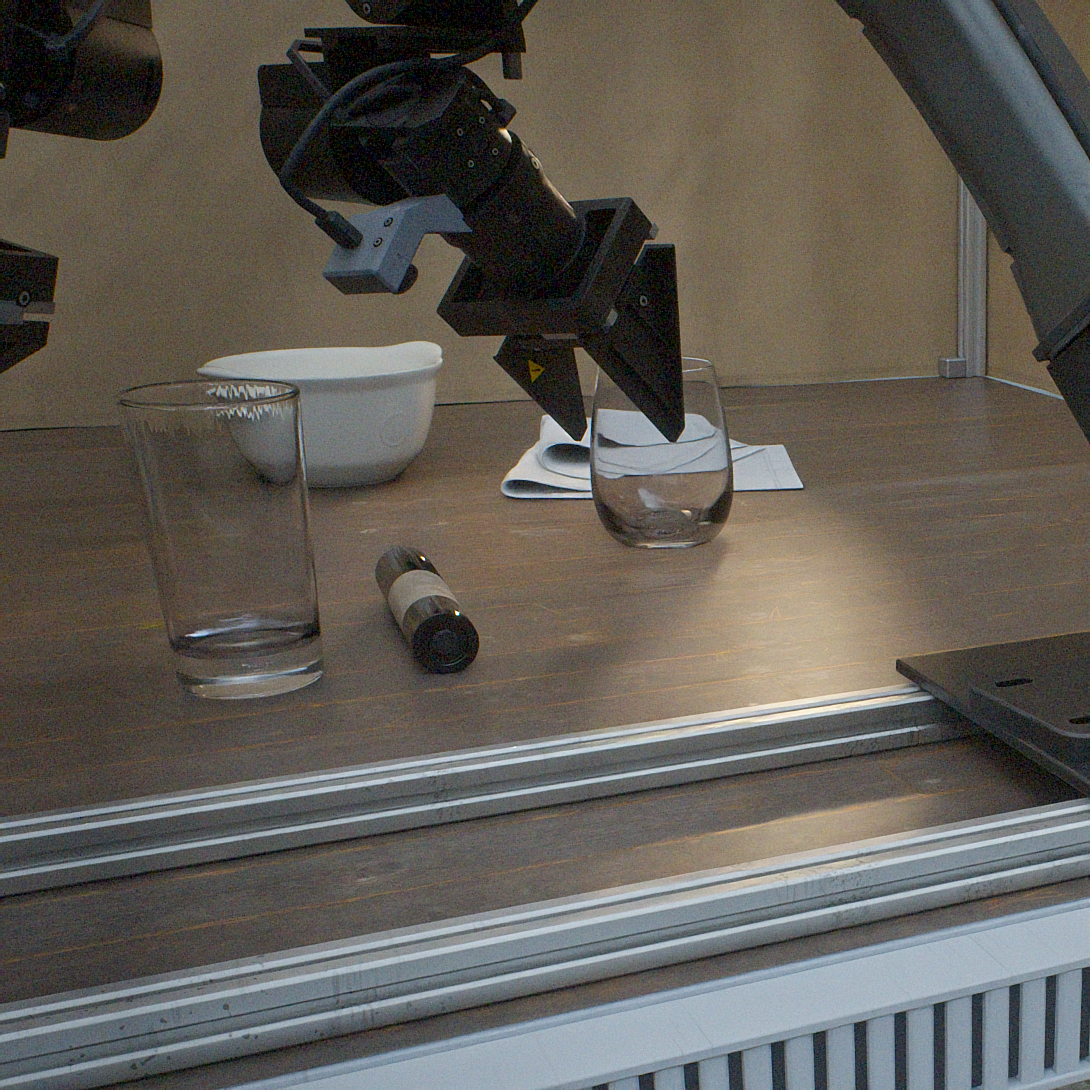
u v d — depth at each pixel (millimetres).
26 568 912
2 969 495
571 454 1193
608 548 975
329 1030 459
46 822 548
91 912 531
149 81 722
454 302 895
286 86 831
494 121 821
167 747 666
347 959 461
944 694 665
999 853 546
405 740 678
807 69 1472
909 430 1347
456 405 1421
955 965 514
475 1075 451
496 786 606
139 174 1270
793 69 1469
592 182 1424
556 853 578
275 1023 453
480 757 609
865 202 1542
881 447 1278
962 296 1599
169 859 558
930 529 1032
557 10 1364
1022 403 1480
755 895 508
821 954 513
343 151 823
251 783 578
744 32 1448
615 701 726
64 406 1295
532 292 868
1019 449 1280
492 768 600
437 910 536
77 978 491
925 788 639
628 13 1397
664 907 496
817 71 1477
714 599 878
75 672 750
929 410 1438
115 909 533
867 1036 495
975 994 510
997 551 983
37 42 658
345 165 825
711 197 1476
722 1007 488
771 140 1485
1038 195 617
